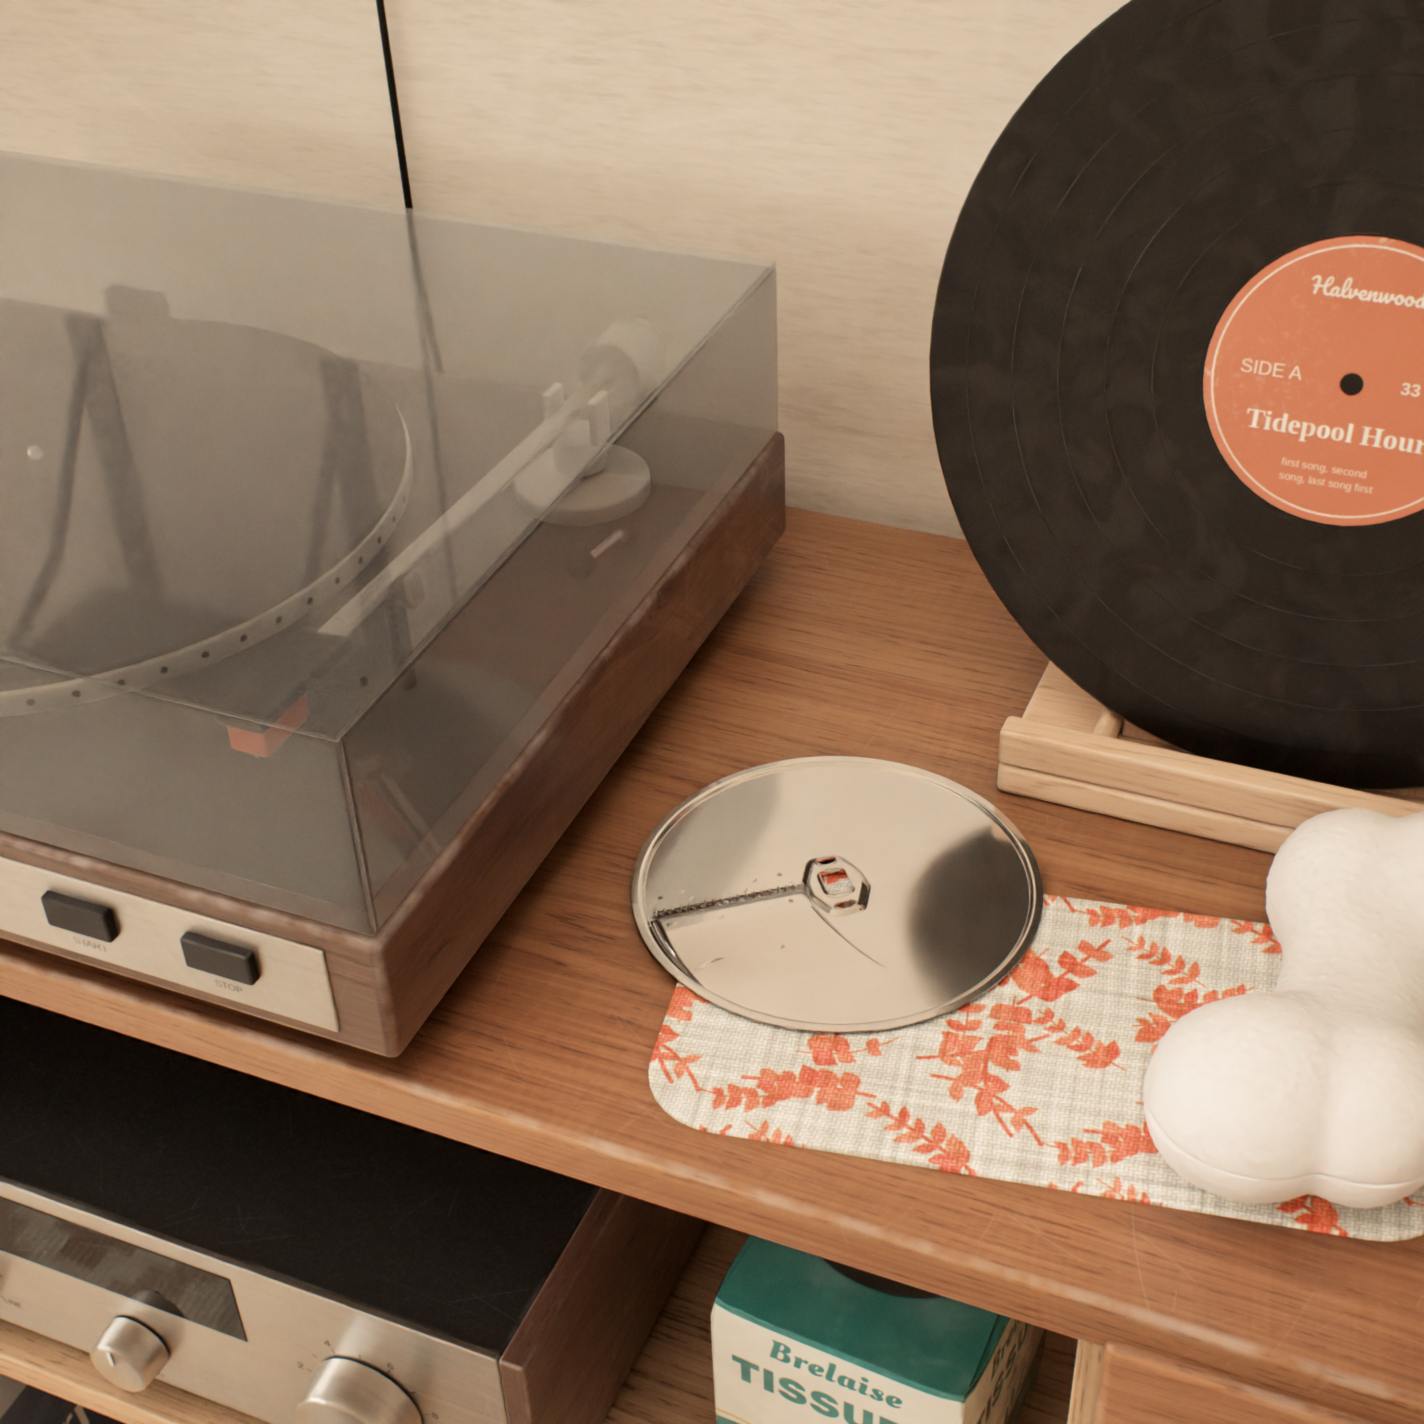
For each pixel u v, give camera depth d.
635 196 0.904
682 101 0.867
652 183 0.897
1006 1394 0.841
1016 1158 0.616
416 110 0.924
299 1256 0.838
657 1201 0.632
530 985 0.687
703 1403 0.917
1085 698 0.784
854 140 0.846
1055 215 0.701
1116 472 0.723
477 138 0.920
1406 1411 0.548
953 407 0.739
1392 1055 0.568
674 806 0.762
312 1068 0.667
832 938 0.694
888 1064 0.649
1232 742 0.740
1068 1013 0.665
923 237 0.859
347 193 0.967
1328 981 0.610
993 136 0.820
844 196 0.863
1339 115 0.654
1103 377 0.714
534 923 0.712
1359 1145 0.562
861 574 0.887
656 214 0.905
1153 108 0.676
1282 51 0.655
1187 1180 0.607
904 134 0.835
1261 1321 0.567
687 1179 0.619
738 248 0.898
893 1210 0.603
